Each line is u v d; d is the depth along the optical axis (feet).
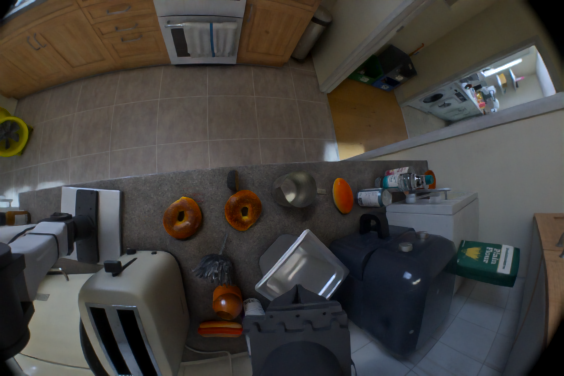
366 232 1.541
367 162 1.896
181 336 0.868
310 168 1.639
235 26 2.766
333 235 1.676
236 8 2.435
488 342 0.543
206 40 2.964
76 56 2.151
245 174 1.445
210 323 1.176
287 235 1.341
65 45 1.710
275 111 4.820
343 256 1.314
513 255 0.624
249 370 1.092
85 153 3.110
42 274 0.308
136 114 3.615
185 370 1.033
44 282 0.652
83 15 1.374
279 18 2.904
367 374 0.859
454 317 1.028
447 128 1.975
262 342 0.307
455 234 1.109
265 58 4.257
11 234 0.476
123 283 0.629
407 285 0.762
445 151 2.100
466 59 3.329
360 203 1.712
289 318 0.336
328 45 4.438
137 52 2.953
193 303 1.224
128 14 1.884
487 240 1.455
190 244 1.268
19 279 0.180
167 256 1.098
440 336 0.912
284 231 1.517
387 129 6.430
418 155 2.627
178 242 1.239
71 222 0.677
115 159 3.407
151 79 3.749
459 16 2.595
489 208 1.454
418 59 5.247
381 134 6.249
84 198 0.945
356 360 1.034
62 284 0.712
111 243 1.024
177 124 3.963
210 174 1.357
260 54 4.067
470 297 1.147
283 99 4.933
